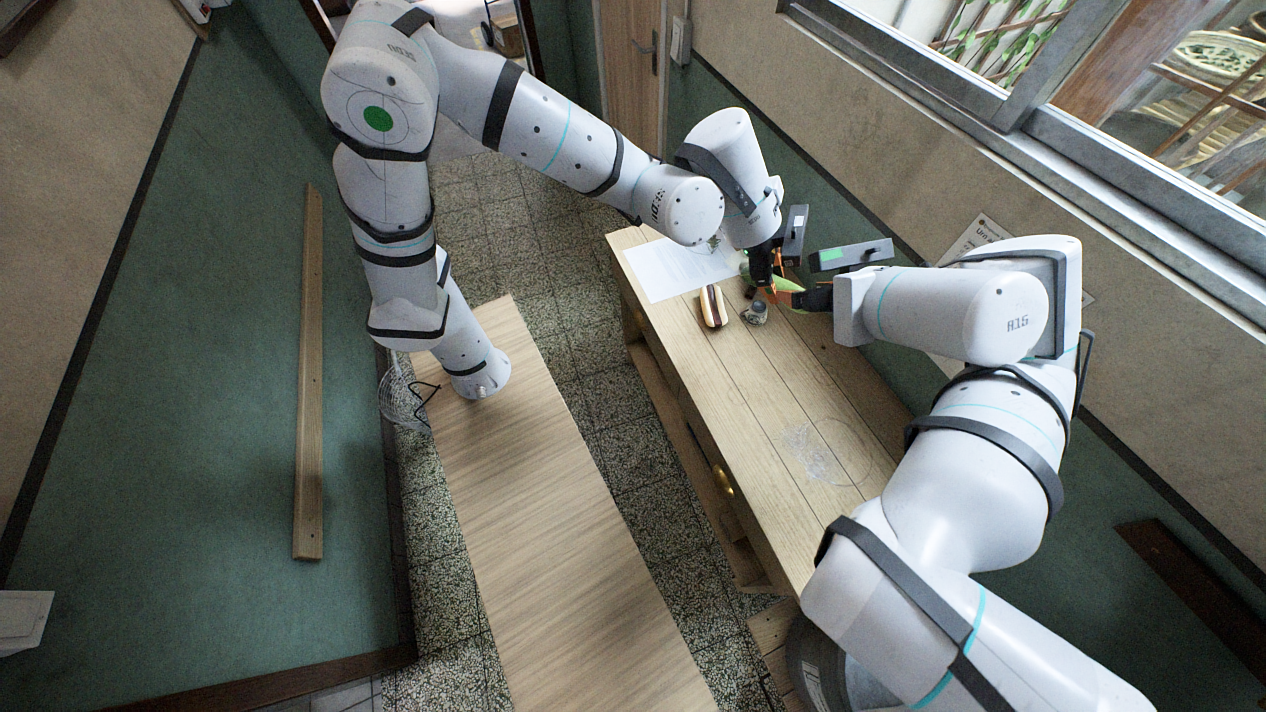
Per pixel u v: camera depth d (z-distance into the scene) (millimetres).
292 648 958
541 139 522
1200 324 498
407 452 1799
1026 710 227
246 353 1151
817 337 1102
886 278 497
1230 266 490
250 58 1793
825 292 606
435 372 1087
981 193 676
